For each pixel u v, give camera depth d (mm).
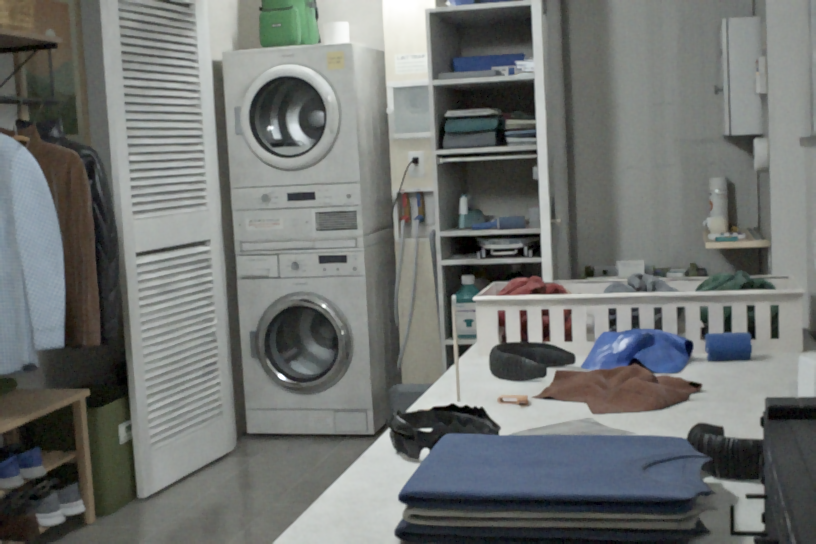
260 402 5240
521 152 5499
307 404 5190
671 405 1949
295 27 5200
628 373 2035
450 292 5111
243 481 4540
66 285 3705
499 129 4909
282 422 5229
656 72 4332
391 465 1666
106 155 4927
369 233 5149
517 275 5372
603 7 4349
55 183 3682
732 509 834
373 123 5258
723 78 3977
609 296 2422
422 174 5207
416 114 5199
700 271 4377
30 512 3853
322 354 5558
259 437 5252
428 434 1647
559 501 1283
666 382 2065
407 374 5334
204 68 4799
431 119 4870
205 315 4805
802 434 796
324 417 5180
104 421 4146
